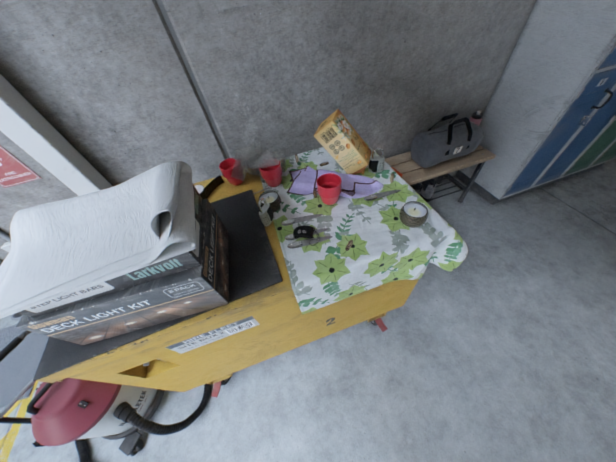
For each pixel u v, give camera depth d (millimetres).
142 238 435
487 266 1477
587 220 1622
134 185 513
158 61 891
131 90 927
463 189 1777
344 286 668
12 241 454
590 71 1084
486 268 1469
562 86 1196
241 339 755
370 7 984
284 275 606
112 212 495
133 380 712
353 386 1139
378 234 661
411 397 1087
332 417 1070
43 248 444
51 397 820
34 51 770
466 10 1115
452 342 1218
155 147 1109
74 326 467
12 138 823
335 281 623
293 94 1139
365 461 964
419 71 1264
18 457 1090
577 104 1214
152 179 497
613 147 1726
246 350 851
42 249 443
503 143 1575
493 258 1509
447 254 720
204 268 476
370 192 765
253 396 1156
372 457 970
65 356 522
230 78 1007
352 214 723
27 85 821
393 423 1033
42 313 428
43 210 477
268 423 1080
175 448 1055
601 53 1034
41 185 1066
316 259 628
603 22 1000
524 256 1495
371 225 685
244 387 1185
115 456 1058
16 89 819
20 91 826
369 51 1109
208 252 520
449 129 1360
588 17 1037
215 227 613
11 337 1496
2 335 1509
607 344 1137
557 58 1180
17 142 836
